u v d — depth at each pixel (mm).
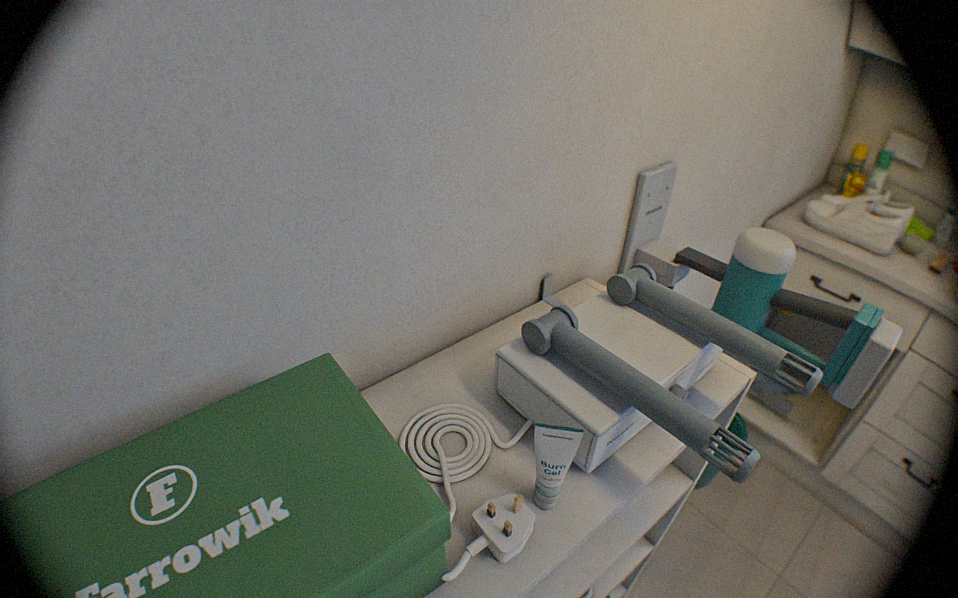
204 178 338
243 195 364
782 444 1481
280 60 330
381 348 548
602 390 445
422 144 445
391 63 385
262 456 335
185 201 337
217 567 265
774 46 802
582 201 654
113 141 286
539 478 400
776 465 1554
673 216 859
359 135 401
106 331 343
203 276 375
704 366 528
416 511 298
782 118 988
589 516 415
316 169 392
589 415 420
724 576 1273
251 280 404
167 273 354
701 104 730
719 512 1449
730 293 664
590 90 552
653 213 770
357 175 419
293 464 329
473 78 443
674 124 707
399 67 391
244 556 271
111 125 281
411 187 462
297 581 260
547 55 484
